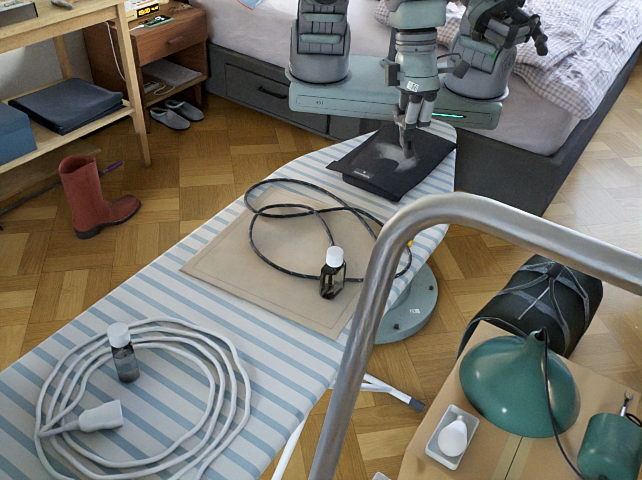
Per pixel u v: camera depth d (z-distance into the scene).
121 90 2.836
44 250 2.237
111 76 2.823
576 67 2.252
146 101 2.824
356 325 0.479
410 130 0.917
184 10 2.853
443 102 1.497
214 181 2.657
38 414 0.692
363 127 1.683
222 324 0.821
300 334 0.815
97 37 2.727
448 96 1.509
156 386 0.736
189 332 0.800
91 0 2.161
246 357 0.779
